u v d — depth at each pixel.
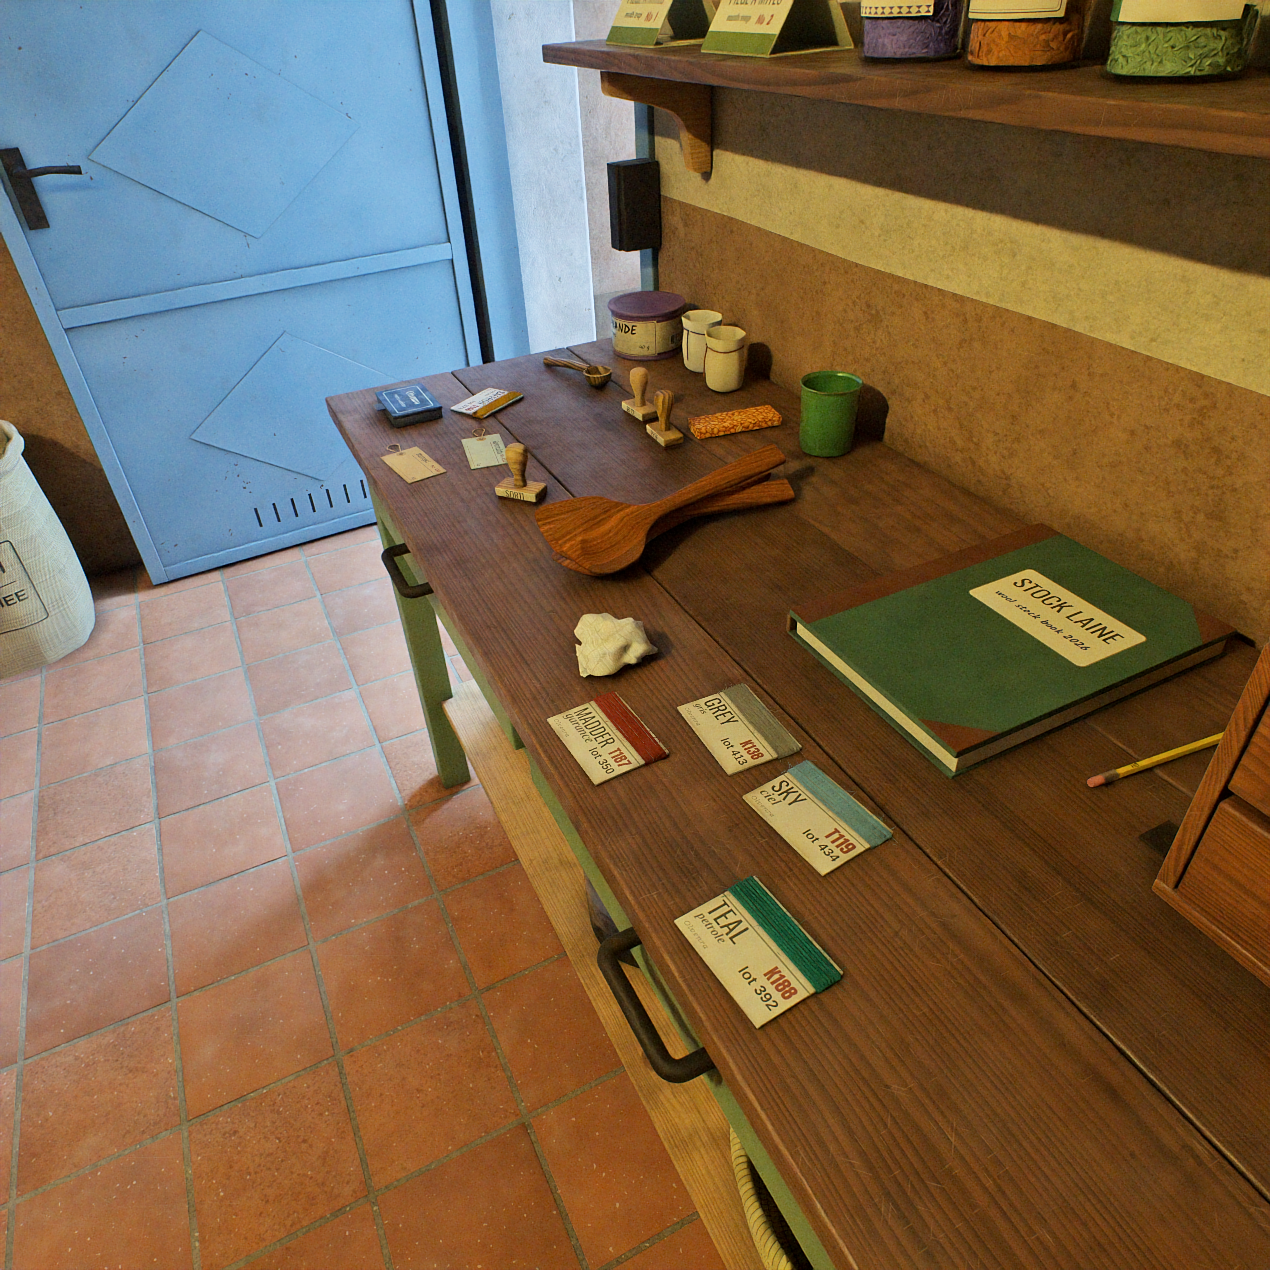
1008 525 0.973
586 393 1.335
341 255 2.288
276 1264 1.151
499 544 0.993
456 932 1.537
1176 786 0.665
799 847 0.631
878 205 1.047
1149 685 0.749
